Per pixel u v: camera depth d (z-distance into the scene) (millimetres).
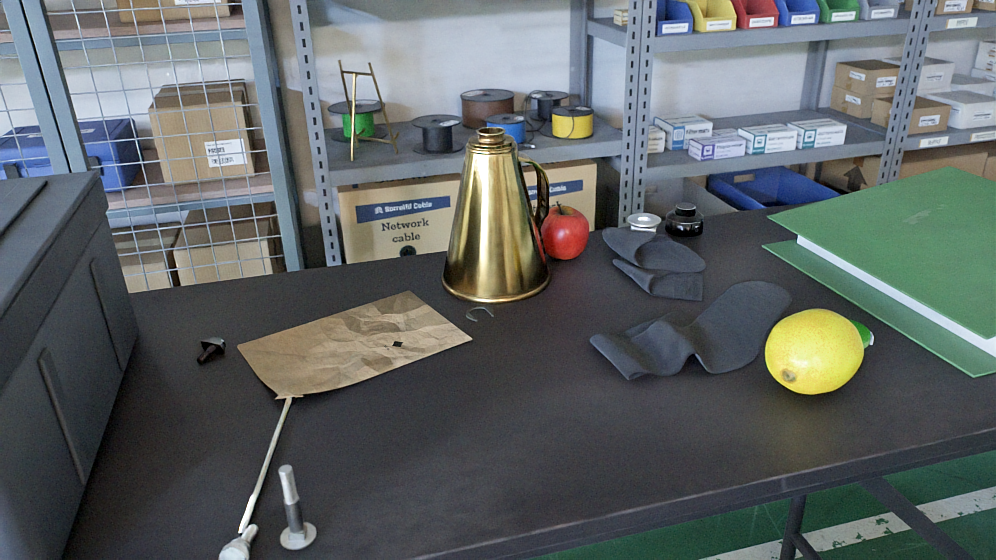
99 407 627
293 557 514
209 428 647
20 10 1389
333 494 569
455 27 2292
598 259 935
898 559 1444
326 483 580
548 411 655
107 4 2026
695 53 2536
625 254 914
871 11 2172
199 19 1723
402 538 527
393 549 518
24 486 467
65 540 518
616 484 570
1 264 528
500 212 813
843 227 883
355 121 2169
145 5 1697
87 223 665
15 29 1400
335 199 2422
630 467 587
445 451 610
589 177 2255
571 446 612
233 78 2188
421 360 735
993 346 708
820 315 652
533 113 2394
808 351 628
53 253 572
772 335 661
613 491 563
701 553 1471
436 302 844
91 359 624
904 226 866
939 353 716
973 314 698
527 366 721
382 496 565
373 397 681
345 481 581
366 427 642
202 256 1967
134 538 534
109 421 660
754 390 675
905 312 789
